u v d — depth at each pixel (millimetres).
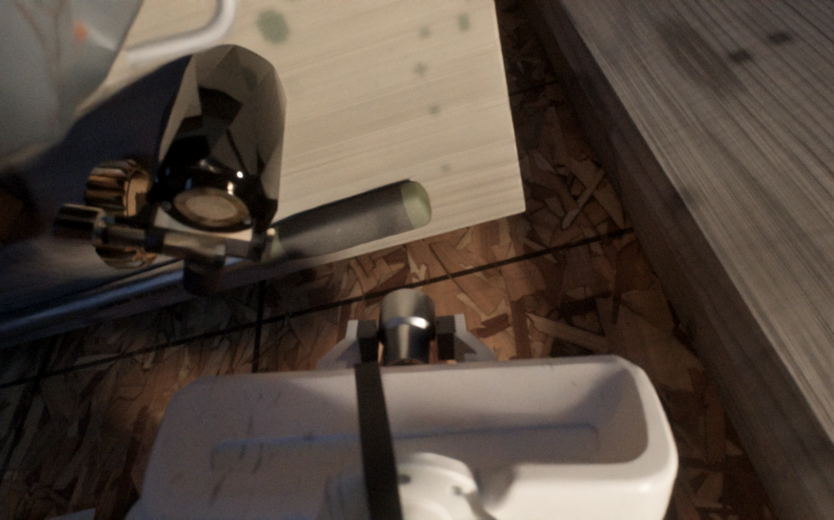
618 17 454
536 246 409
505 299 388
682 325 336
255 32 283
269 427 214
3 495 402
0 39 116
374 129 336
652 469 178
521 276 396
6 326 416
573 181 439
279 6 275
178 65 293
